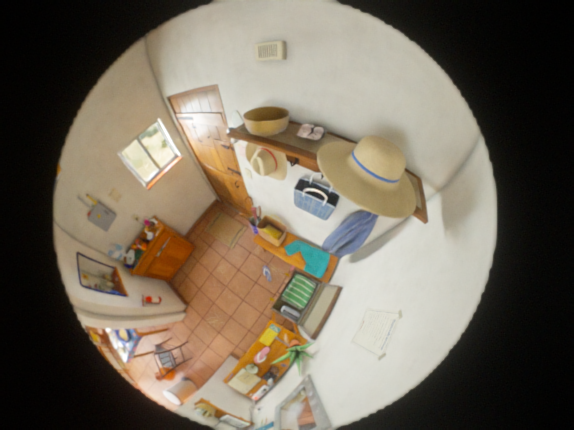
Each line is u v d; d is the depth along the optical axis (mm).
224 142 1055
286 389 512
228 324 1567
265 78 471
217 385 616
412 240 495
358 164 369
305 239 1757
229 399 481
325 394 274
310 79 397
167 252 1537
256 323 1587
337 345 560
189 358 1143
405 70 160
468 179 178
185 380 887
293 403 317
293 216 1445
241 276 1938
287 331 952
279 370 748
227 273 1959
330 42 223
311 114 536
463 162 197
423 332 172
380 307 477
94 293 387
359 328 511
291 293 1389
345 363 385
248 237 2254
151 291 1235
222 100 688
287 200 1264
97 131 424
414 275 378
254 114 579
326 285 1316
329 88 393
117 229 1013
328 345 636
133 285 1010
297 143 500
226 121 833
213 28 238
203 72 527
